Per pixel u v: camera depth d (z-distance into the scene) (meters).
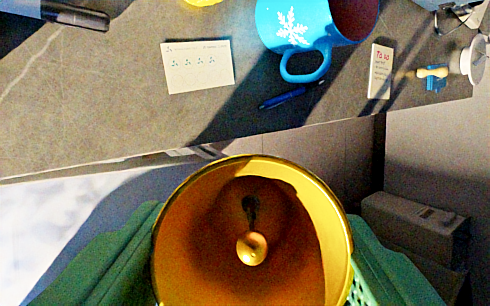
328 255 0.086
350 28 0.319
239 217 0.126
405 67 0.587
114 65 0.252
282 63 0.342
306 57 0.402
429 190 1.901
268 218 0.126
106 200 0.303
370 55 0.502
